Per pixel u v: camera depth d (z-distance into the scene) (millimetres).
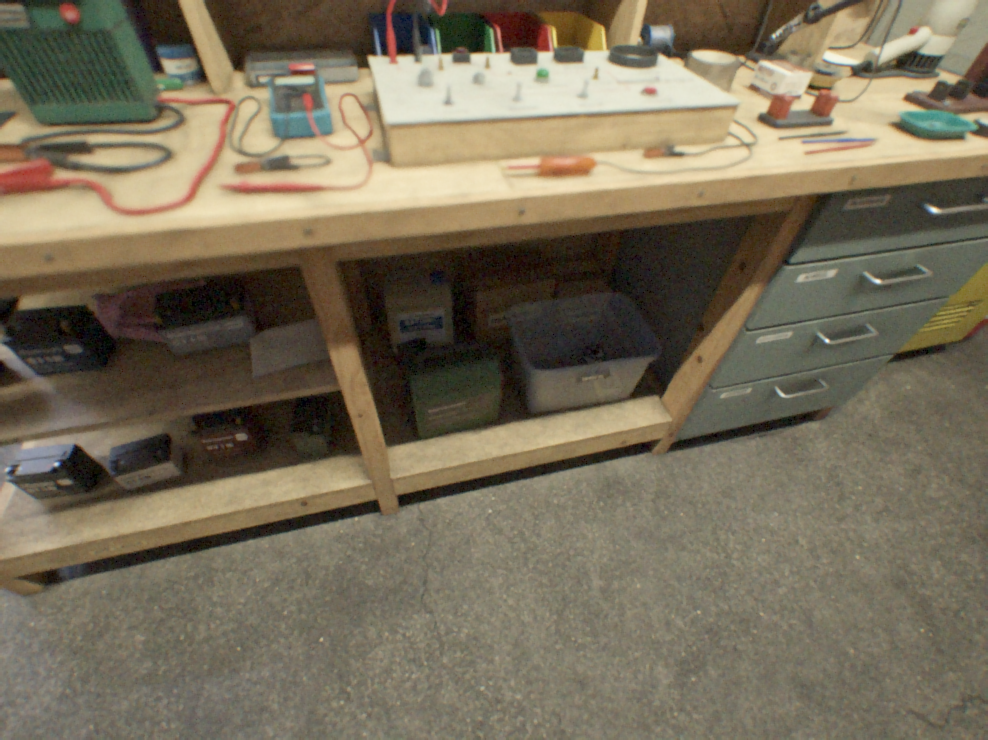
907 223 859
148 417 796
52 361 820
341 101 780
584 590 1116
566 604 1093
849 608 1112
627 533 1216
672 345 1264
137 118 676
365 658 1004
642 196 634
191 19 700
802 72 846
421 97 637
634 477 1330
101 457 1098
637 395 1294
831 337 1097
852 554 1202
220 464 1098
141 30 787
